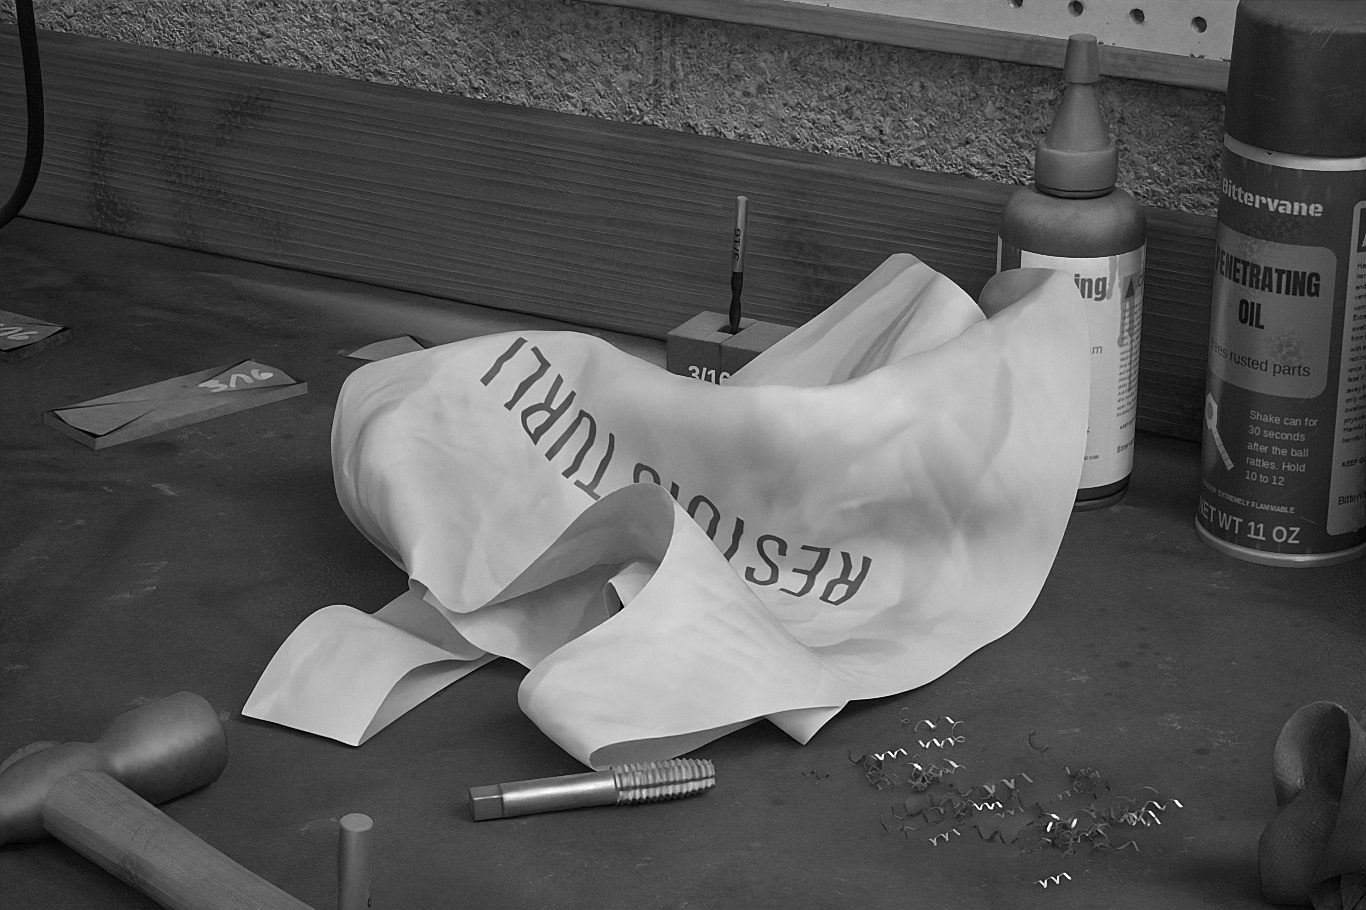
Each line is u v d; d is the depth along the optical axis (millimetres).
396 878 983
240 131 1497
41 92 1450
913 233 1346
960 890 979
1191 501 1261
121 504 1250
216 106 1499
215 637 1140
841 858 997
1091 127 1214
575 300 1437
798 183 1365
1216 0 1271
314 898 972
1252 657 1132
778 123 1412
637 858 996
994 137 1365
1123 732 1077
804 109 1404
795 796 1034
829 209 1361
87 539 1219
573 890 977
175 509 1246
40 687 1102
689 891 977
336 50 1512
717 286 1400
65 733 1071
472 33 1473
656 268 1412
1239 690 1107
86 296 1471
